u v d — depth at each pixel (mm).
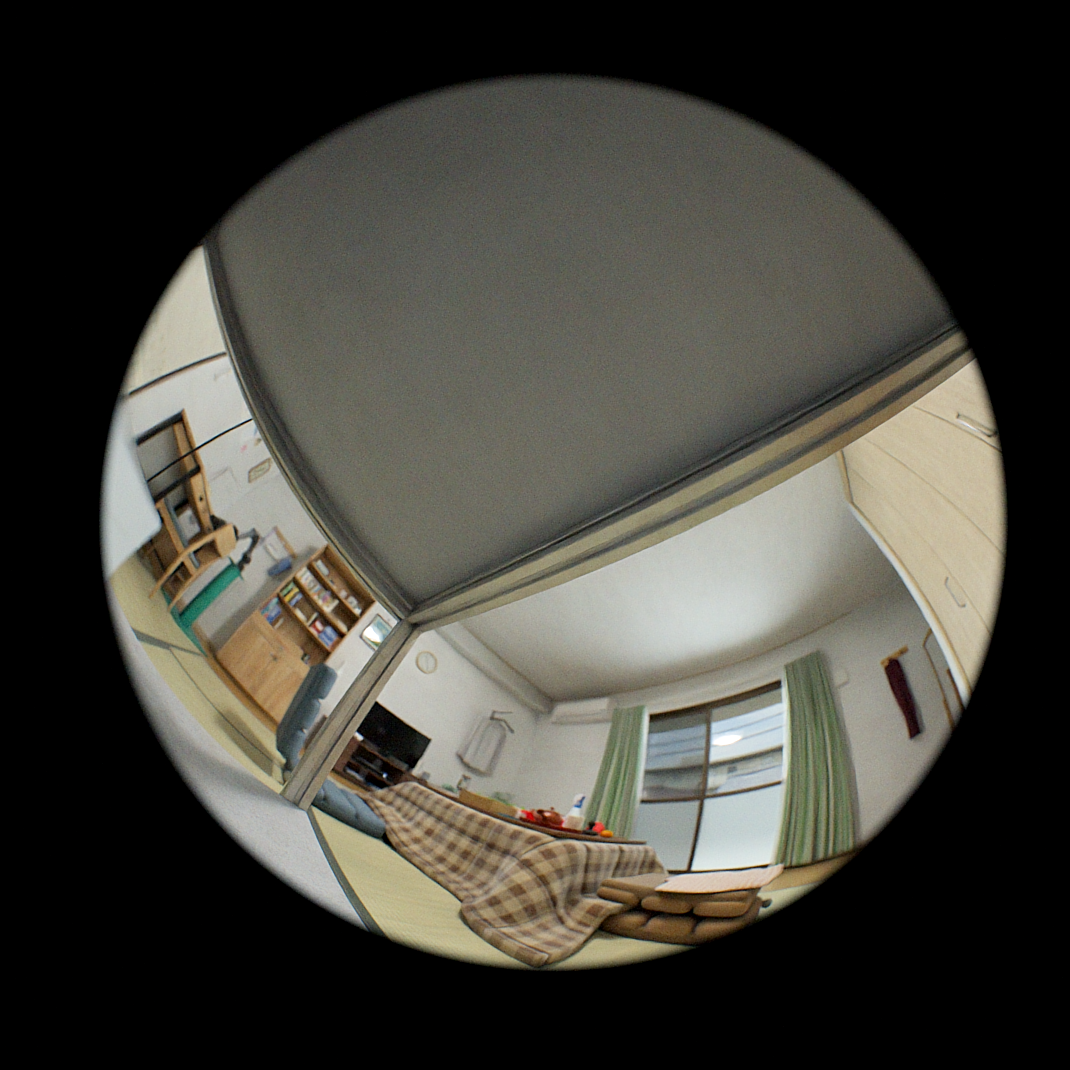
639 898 331
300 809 176
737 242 161
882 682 1174
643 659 3025
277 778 484
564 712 3467
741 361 231
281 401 419
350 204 187
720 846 1092
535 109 91
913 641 1099
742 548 2072
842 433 189
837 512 1649
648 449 309
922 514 597
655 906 277
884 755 684
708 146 90
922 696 700
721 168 106
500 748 3045
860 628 1751
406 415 364
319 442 439
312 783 230
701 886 299
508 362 298
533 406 318
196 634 1050
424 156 143
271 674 1510
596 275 227
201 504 921
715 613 2456
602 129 106
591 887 449
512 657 3657
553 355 283
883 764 632
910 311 92
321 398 387
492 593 439
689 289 209
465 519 426
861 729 1054
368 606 2863
